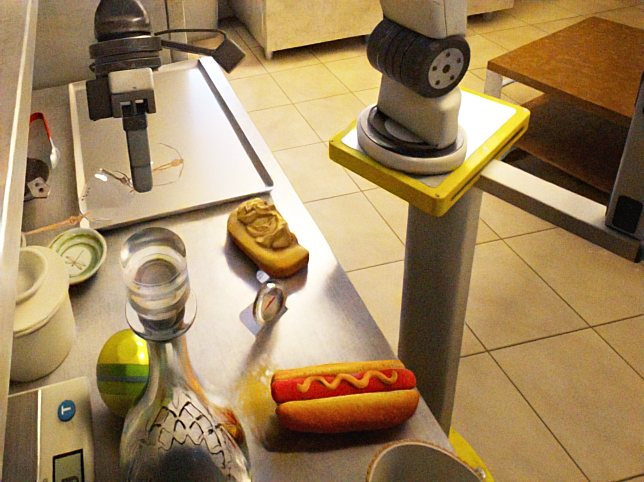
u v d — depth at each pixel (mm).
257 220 773
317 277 727
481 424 1303
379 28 704
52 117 1159
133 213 867
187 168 949
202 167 947
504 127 756
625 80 1738
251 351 648
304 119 2447
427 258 899
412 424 563
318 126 2389
